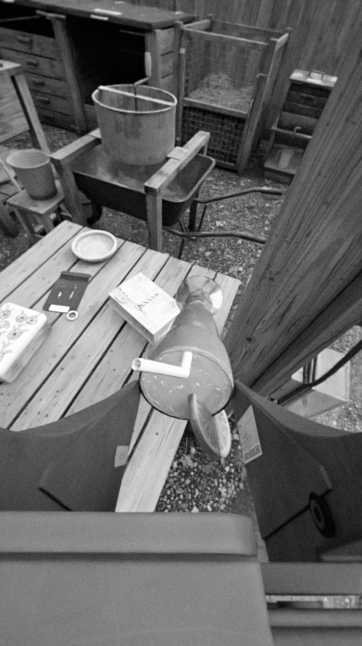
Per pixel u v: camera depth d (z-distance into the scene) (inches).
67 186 52.26
